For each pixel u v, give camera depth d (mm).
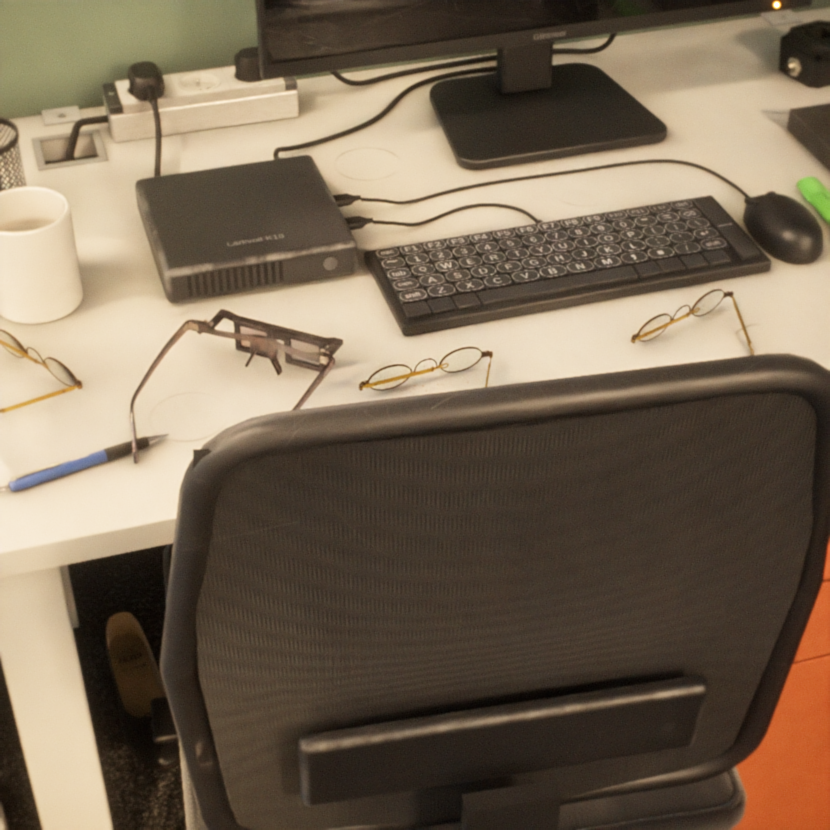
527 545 974
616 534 985
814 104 1704
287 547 941
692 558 1025
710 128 1661
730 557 1035
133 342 1351
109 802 1868
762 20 1880
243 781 1126
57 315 1373
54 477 1202
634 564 1013
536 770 1140
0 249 1324
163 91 1619
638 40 1836
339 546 946
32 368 1321
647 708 1107
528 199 1543
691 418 922
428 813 1193
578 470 932
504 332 1361
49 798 1360
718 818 1304
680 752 1211
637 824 1296
